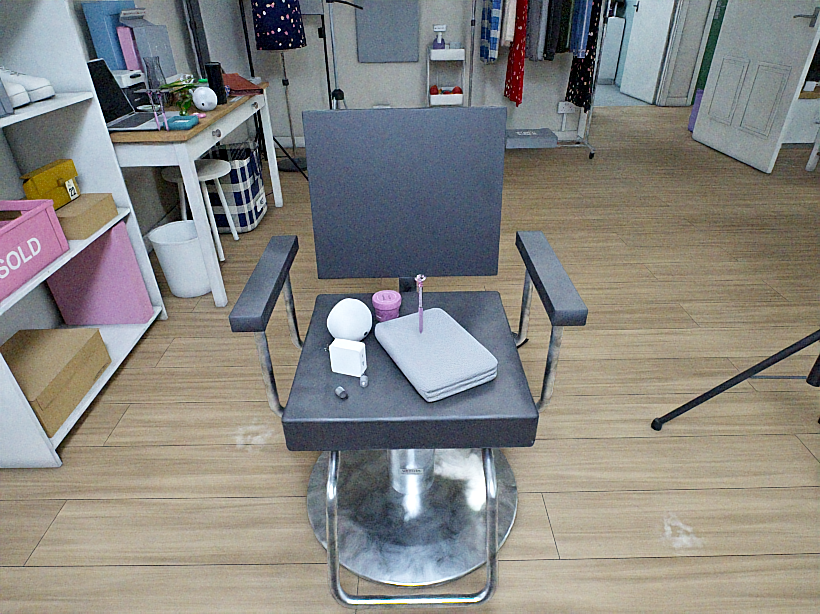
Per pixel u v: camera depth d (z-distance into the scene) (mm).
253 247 2714
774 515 1273
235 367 1832
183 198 2514
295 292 2290
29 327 1809
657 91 6012
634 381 1724
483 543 1205
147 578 1166
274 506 1327
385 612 1092
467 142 1139
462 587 1136
